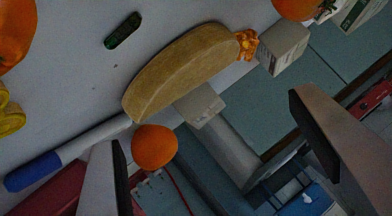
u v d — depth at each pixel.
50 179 0.488
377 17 2.063
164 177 2.411
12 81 0.296
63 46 0.303
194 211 2.357
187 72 0.420
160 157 0.527
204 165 2.427
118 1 0.305
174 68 0.404
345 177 0.116
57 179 0.486
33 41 0.277
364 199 0.107
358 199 0.111
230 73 0.638
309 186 2.047
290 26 0.583
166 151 0.527
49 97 0.346
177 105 0.556
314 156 2.184
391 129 2.463
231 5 0.442
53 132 0.401
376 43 2.024
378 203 0.103
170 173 2.417
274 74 0.638
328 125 0.125
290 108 0.144
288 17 0.430
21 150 0.387
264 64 0.642
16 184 0.400
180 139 2.472
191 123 0.560
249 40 0.515
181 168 2.379
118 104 0.451
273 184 2.380
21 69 0.292
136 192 2.181
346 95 1.974
